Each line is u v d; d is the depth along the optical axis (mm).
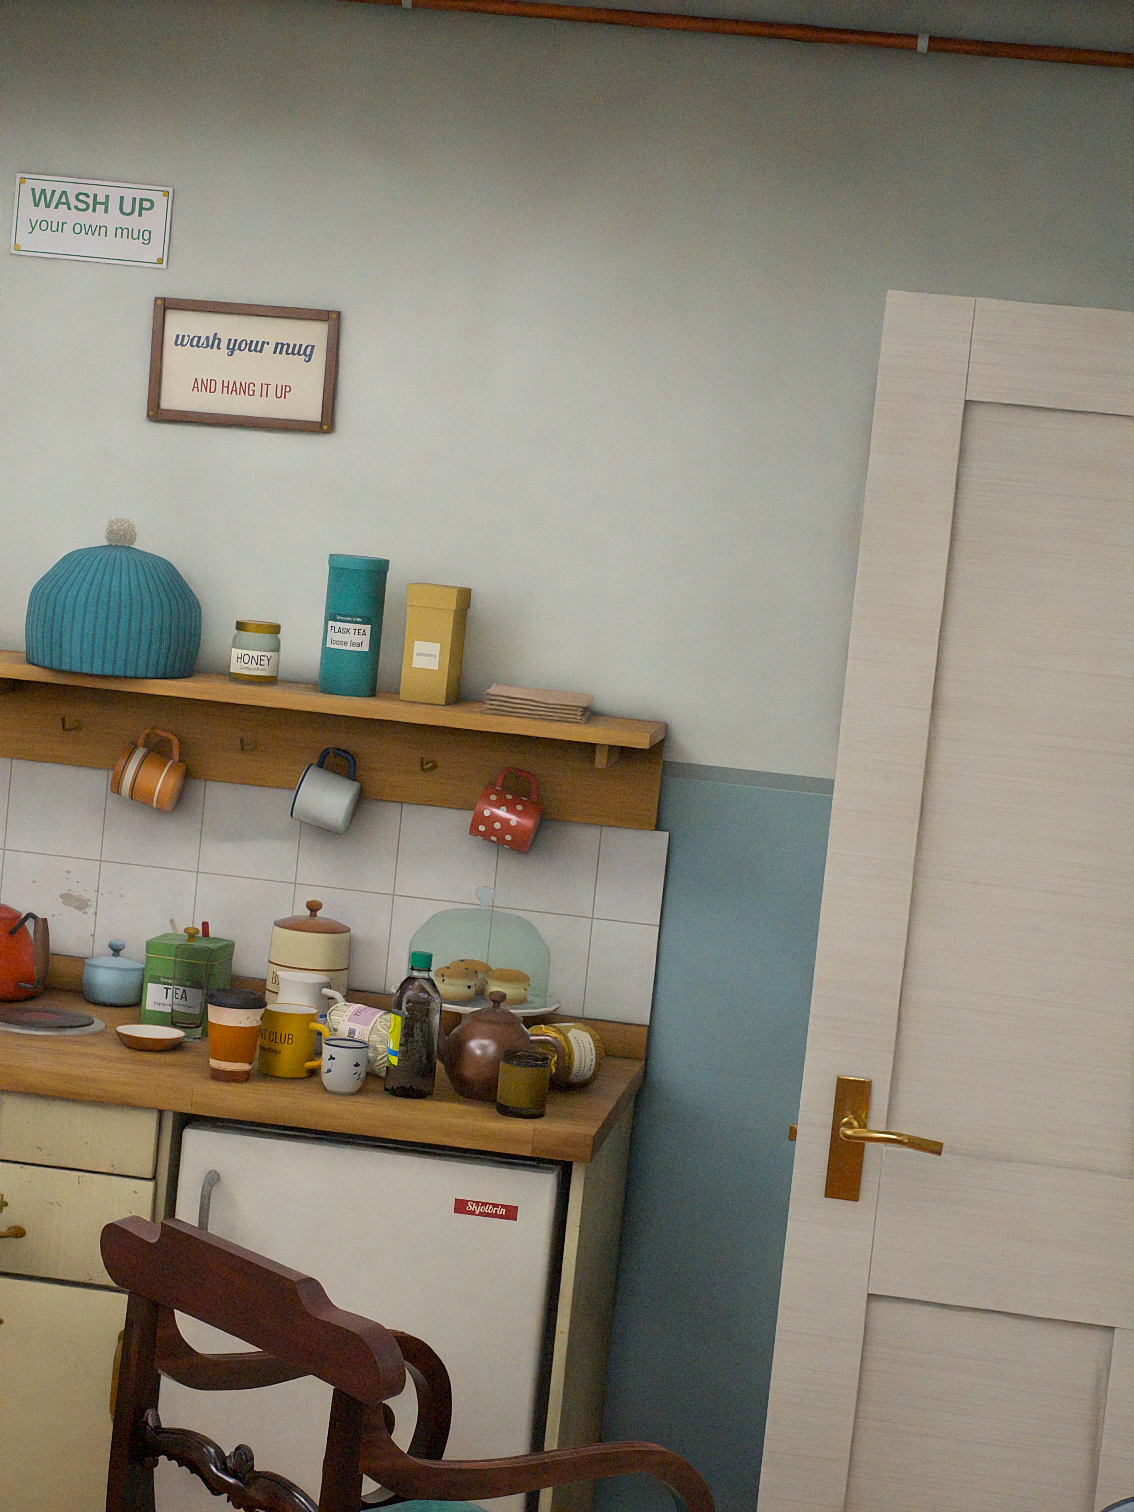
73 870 5375
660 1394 5332
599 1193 4932
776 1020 5262
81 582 5104
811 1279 4307
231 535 5310
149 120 5275
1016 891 4243
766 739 5230
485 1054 4809
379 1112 4714
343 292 5258
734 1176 5290
